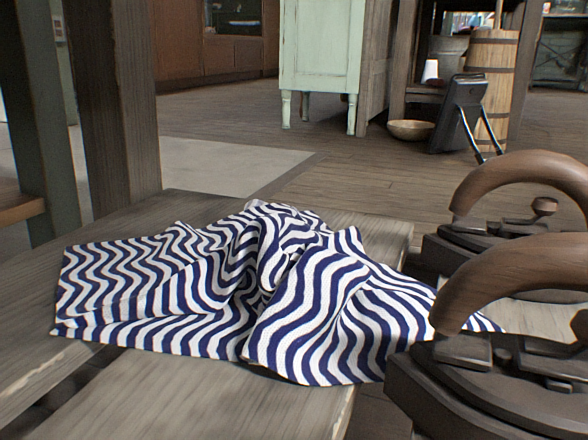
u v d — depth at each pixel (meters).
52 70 0.696
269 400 0.278
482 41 1.894
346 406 0.276
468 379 0.237
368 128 2.480
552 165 0.379
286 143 2.064
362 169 1.670
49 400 0.576
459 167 1.732
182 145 1.974
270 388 0.288
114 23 0.535
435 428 0.248
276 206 0.536
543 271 0.215
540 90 4.960
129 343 0.324
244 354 0.296
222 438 0.251
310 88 2.248
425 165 1.748
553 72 5.252
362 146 2.043
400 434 0.539
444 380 0.247
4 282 0.403
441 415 0.242
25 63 0.654
